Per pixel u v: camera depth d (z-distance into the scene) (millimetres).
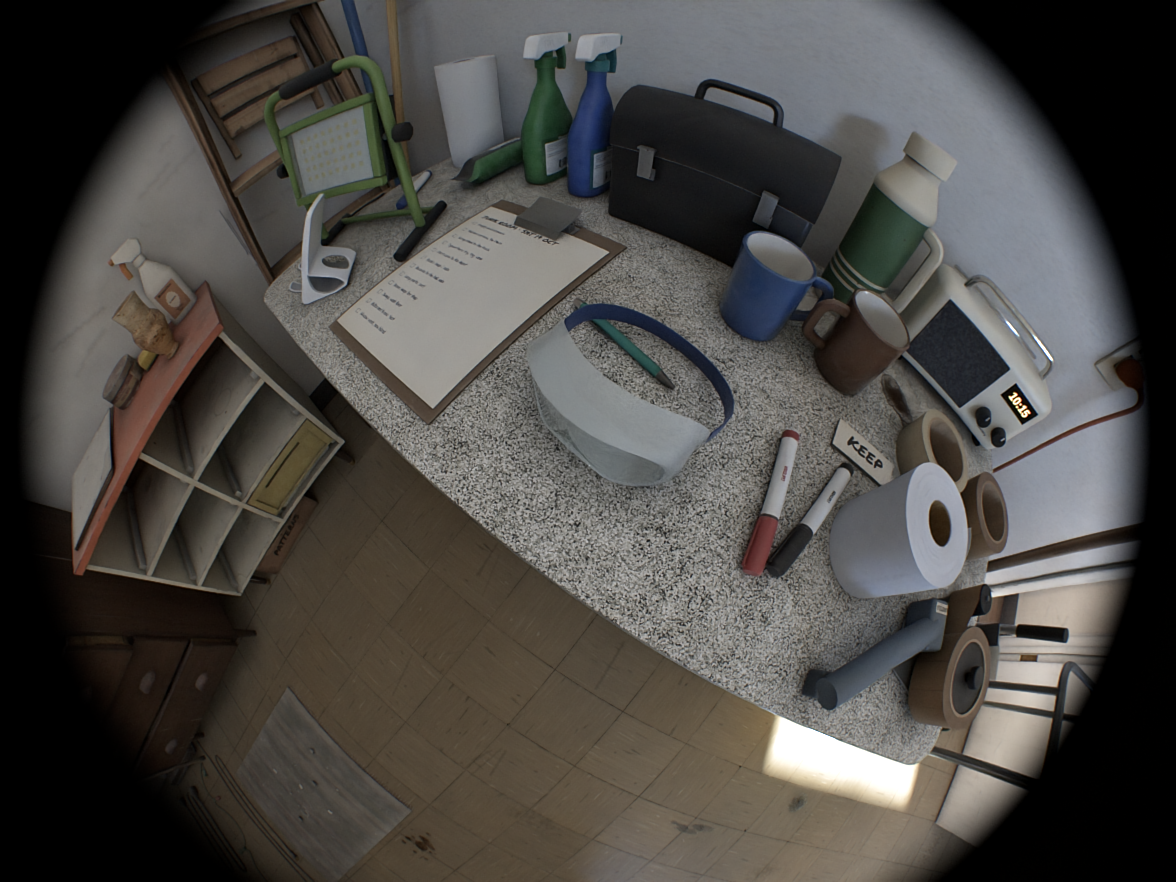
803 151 238
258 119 326
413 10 298
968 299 217
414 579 930
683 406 318
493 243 409
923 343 300
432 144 685
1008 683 212
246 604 823
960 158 157
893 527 186
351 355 341
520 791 668
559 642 875
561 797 664
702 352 344
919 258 307
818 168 237
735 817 596
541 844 573
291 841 404
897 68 132
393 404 316
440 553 965
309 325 365
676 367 335
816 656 224
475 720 766
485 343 339
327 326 362
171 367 368
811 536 253
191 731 415
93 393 276
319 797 540
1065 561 266
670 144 301
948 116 132
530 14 287
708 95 325
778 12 157
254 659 739
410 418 310
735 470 294
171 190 271
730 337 354
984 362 232
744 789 646
